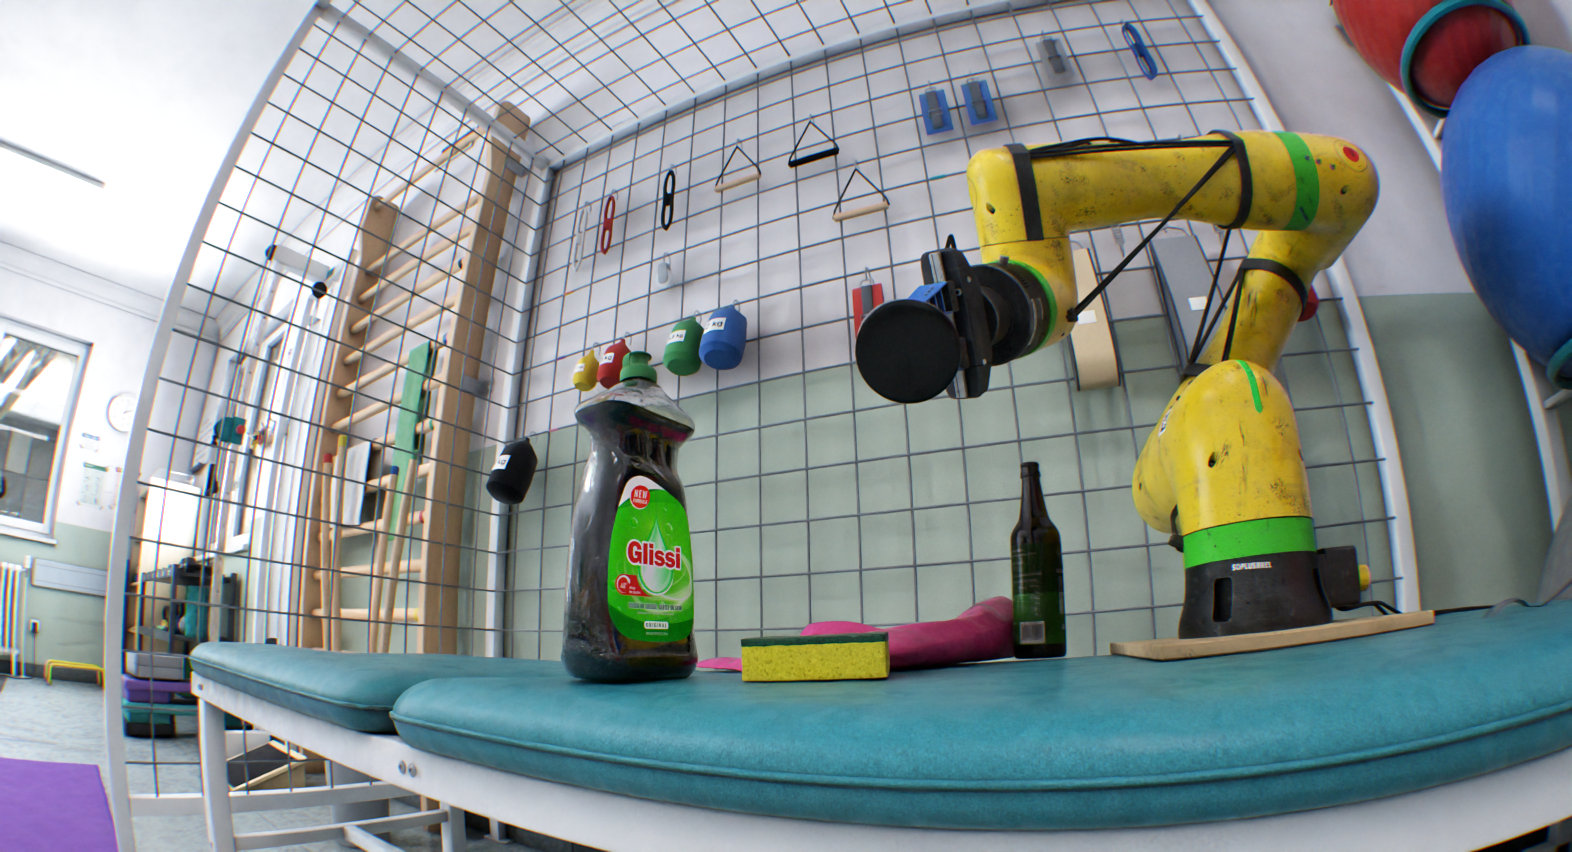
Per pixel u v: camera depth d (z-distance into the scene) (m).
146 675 1.800
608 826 0.348
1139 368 1.009
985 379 0.542
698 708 0.341
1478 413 0.674
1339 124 0.831
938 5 1.320
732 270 1.444
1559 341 0.391
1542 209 0.319
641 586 0.476
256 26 1.508
